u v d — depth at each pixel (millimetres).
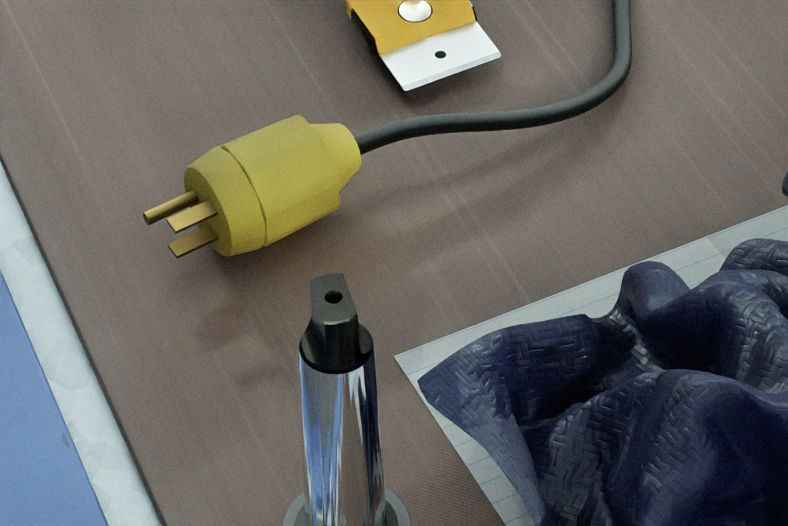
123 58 842
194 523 688
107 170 799
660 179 789
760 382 643
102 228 779
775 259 734
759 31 844
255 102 823
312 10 859
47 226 780
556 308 746
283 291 755
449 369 667
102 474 710
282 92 826
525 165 795
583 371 700
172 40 848
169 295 755
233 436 711
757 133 804
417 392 722
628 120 811
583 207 780
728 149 799
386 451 706
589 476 679
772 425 619
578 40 843
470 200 784
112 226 779
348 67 835
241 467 703
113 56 843
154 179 795
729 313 668
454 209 781
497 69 832
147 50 845
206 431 713
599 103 810
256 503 692
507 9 856
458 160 798
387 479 698
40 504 689
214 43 847
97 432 723
